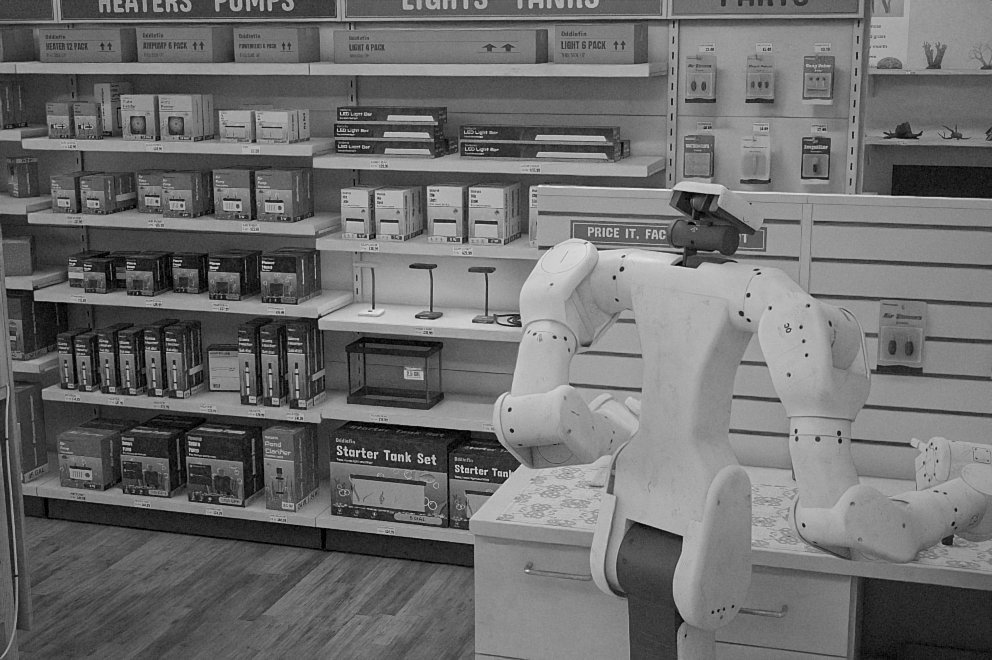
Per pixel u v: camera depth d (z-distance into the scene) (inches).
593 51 172.69
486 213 179.83
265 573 186.93
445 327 183.72
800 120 177.04
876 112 267.83
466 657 161.72
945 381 111.16
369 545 192.01
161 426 204.38
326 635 167.77
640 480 87.30
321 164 184.09
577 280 88.03
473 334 182.63
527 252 178.03
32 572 187.71
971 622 114.91
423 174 193.94
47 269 210.77
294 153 184.96
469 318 189.02
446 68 176.16
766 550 98.71
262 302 192.24
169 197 193.32
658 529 87.58
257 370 195.50
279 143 186.13
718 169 181.46
